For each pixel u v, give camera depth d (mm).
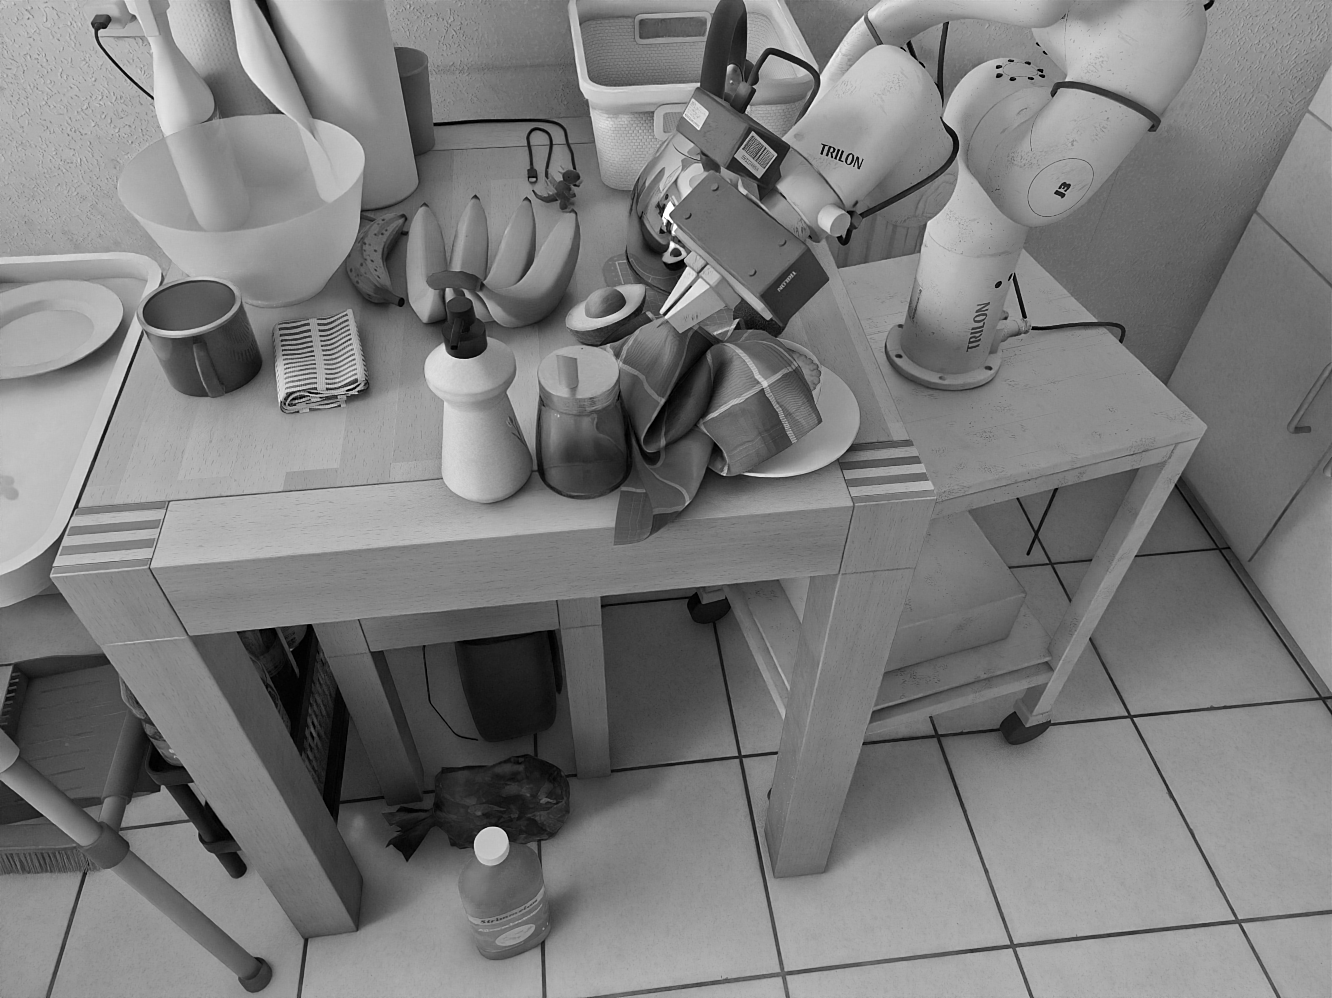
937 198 791
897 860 1371
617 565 825
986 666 1328
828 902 1331
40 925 1311
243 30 954
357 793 1434
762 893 1338
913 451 850
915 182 767
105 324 985
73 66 1224
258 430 863
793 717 1123
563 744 1488
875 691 1024
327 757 1372
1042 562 1736
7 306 1004
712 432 803
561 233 982
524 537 785
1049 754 1483
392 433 861
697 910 1322
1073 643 1296
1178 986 1267
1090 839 1395
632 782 1446
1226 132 1485
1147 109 788
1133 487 1112
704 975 1268
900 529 836
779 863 1313
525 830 1346
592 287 1013
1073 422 1030
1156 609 1669
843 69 795
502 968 1272
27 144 1285
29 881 1350
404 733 1323
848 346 948
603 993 1253
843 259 1497
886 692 1299
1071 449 1003
